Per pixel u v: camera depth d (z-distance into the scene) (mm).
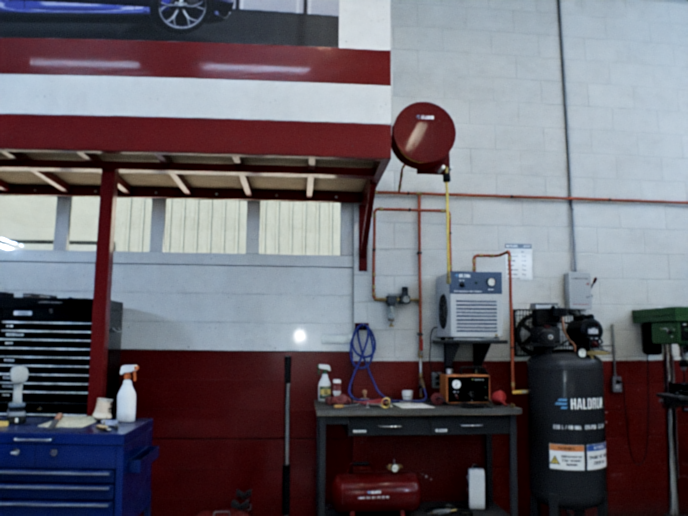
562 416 3725
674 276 4500
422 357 4204
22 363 3833
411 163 3576
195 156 3495
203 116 3181
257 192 4276
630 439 4299
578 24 4726
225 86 3214
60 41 3172
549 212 4483
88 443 2251
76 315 3633
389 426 3581
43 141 3090
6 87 3112
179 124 3164
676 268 4511
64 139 3101
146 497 2606
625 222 4526
